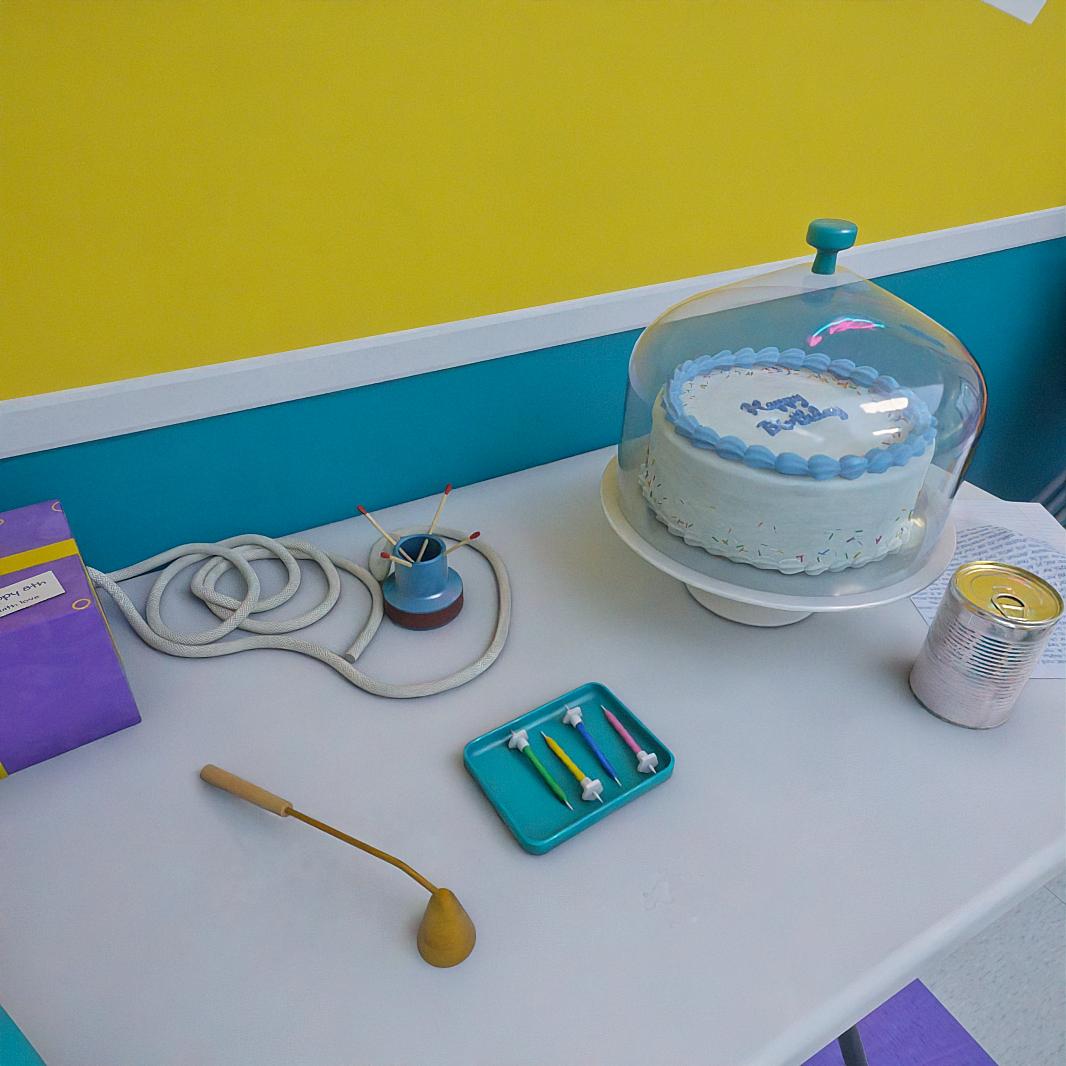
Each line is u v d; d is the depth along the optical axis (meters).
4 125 0.553
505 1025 0.445
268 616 0.717
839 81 0.885
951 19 0.919
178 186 0.621
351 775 0.578
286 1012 0.449
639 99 0.776
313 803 0.558
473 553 0.799
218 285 0.672
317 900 0.501
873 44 0.882
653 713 0.630
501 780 0.571
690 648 0.691
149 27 0.564
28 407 0.644
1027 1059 1.112
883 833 0.547
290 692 0.643
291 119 0.636
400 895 0.504
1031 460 1.609
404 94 0.667
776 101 0.856
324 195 0.677
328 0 0.608
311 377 0.748
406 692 0.632
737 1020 0.449
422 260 0.749
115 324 0.649
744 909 0.501
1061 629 0.719
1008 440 1.517
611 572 0.777
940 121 0.993
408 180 0.705
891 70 0.913
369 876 0.515
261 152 0.637
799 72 0.852
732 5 0.774
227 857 0.525
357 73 0.642
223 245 0.658
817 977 0.469
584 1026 0.445
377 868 0.519
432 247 0.748
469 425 0.875
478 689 0.648
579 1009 0.452
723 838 0.541
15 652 0.532
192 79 0.591
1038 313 1.335
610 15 0.720
